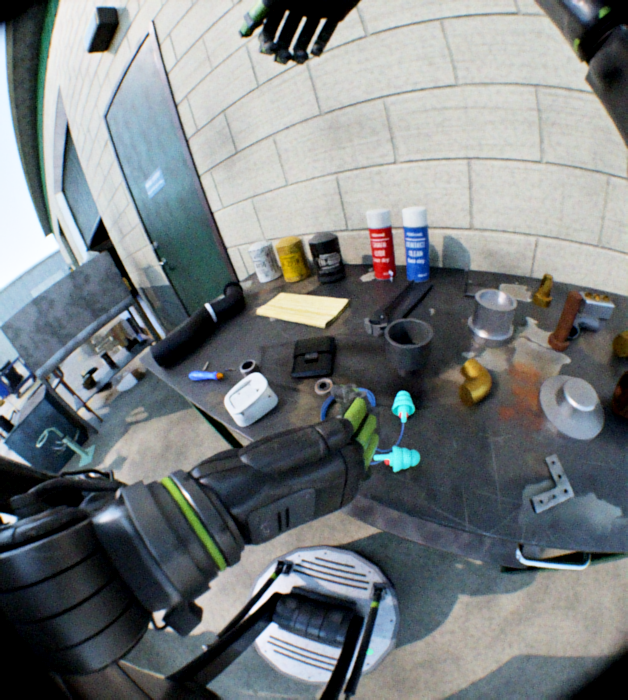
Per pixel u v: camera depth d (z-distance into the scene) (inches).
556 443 7.63
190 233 47.11
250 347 21.36
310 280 30.76
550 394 9.27
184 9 10.98
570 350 11.26
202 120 26.53
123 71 21.28
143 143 34.91
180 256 55.51
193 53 17.59
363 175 23.63
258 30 13.68
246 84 20.18
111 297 66.01
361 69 14.78
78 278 54.26
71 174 91.62
